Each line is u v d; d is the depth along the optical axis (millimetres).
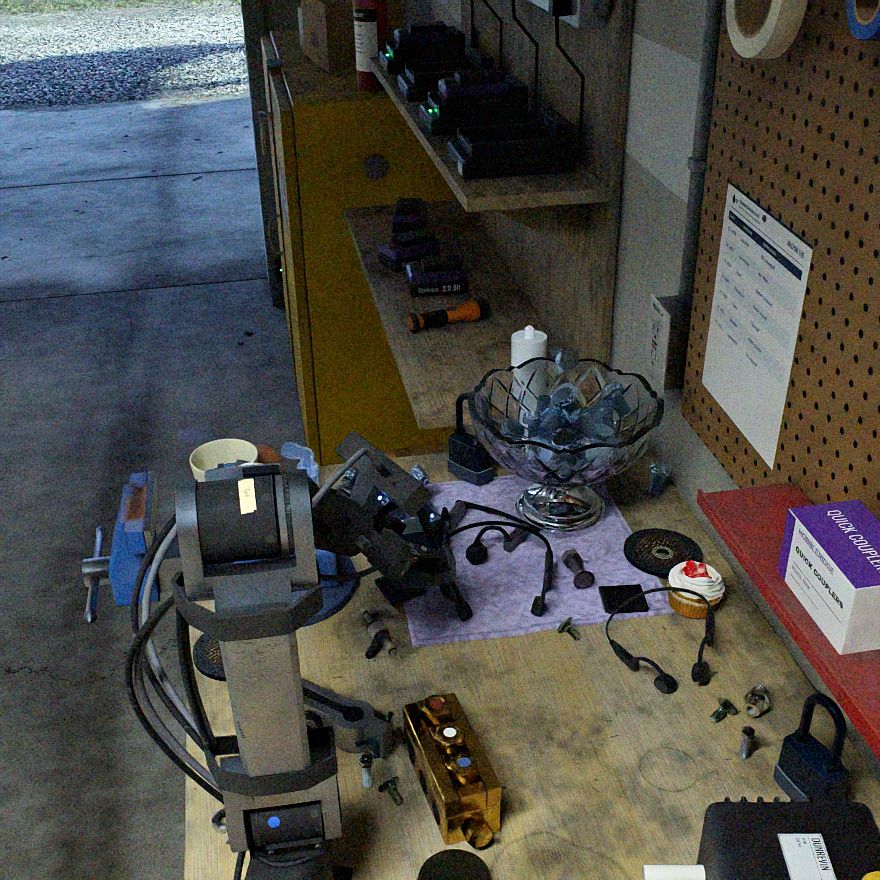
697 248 1373
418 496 1044
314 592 746
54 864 2067
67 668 2550
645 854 995
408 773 1086
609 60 1557
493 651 1241
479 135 1736
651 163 1495
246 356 3998
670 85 1399
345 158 2734
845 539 924
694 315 1346
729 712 1145
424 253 2323
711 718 1135
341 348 2994
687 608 1273
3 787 2235
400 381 3079
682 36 1344
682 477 1511
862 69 924
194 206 5543
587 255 1763
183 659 803
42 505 3158
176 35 10008
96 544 1332
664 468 1492
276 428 3528
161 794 2215
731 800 1047
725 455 1300
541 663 1222
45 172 6146
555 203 1613
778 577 994
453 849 979
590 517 1429
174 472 3304
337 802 869
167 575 1281
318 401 3063
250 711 783
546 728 1135
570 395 1397
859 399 989
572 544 1400
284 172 2748
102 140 6729
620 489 1530
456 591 1259
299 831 873
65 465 3351
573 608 1298
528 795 1058
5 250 5040
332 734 872
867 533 931
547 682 1195
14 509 3142
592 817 1033
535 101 1919
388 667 1221
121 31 10280
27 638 2645
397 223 2495
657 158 1471
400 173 2779
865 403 980
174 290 4567
